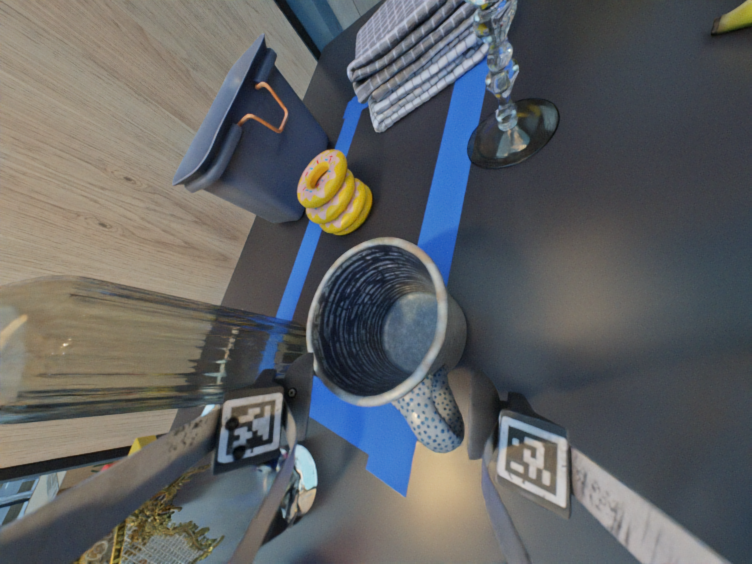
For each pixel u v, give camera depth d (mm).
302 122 348
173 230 490
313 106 491
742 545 94
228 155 261
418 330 192
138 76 426
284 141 328
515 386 151
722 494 100
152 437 338
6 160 336
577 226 159
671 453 110
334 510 192
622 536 52
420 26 234
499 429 81
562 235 163
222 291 577
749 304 111
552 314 152
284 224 397
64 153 374
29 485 3408
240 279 425
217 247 557
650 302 129
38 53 346
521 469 74
